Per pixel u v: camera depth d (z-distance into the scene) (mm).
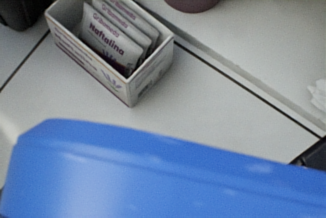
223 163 103
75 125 109
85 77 561
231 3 570
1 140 538
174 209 98
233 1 571
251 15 566
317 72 546
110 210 98
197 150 104
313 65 548
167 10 567
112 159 100
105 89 557
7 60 567
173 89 558
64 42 536
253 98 555
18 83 558
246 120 547
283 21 564
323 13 568
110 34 520
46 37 576
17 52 570
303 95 537
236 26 561
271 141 540
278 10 569
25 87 557
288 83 541
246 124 546
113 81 514
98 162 100
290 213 101
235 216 99
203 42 555
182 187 99
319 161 343
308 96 537
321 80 522
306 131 544
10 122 544
